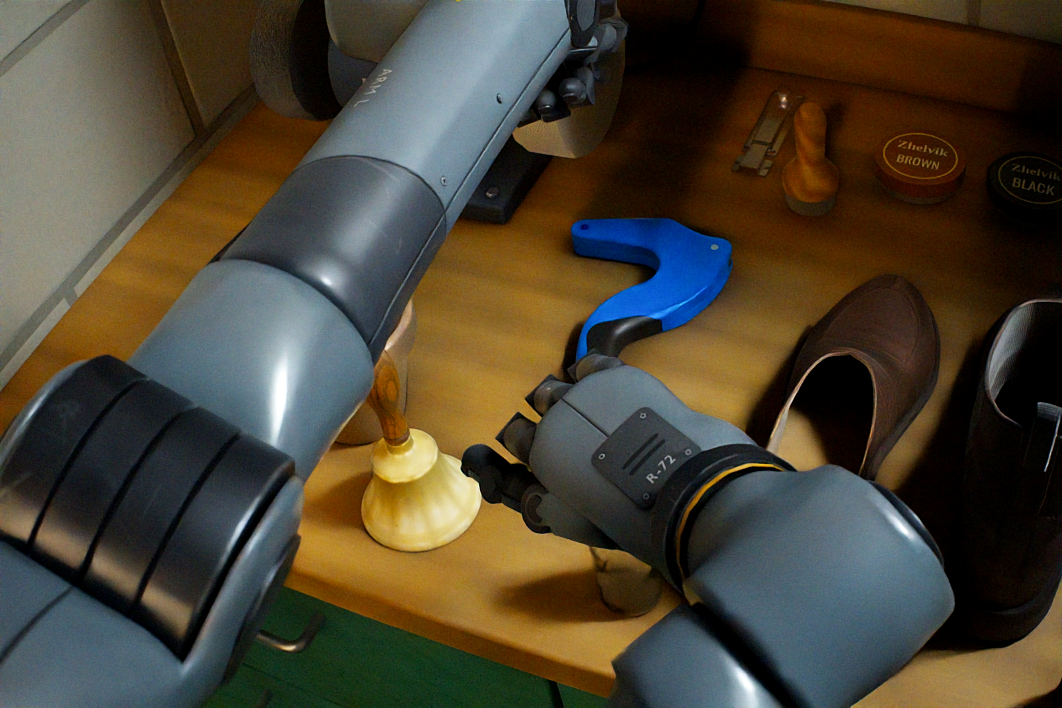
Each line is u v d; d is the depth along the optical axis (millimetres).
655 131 1068
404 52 496
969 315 869
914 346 803
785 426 792
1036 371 801
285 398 380
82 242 1036
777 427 735
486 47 503
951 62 1022
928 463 782
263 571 327
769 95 1088
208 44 1130
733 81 1110
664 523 452
